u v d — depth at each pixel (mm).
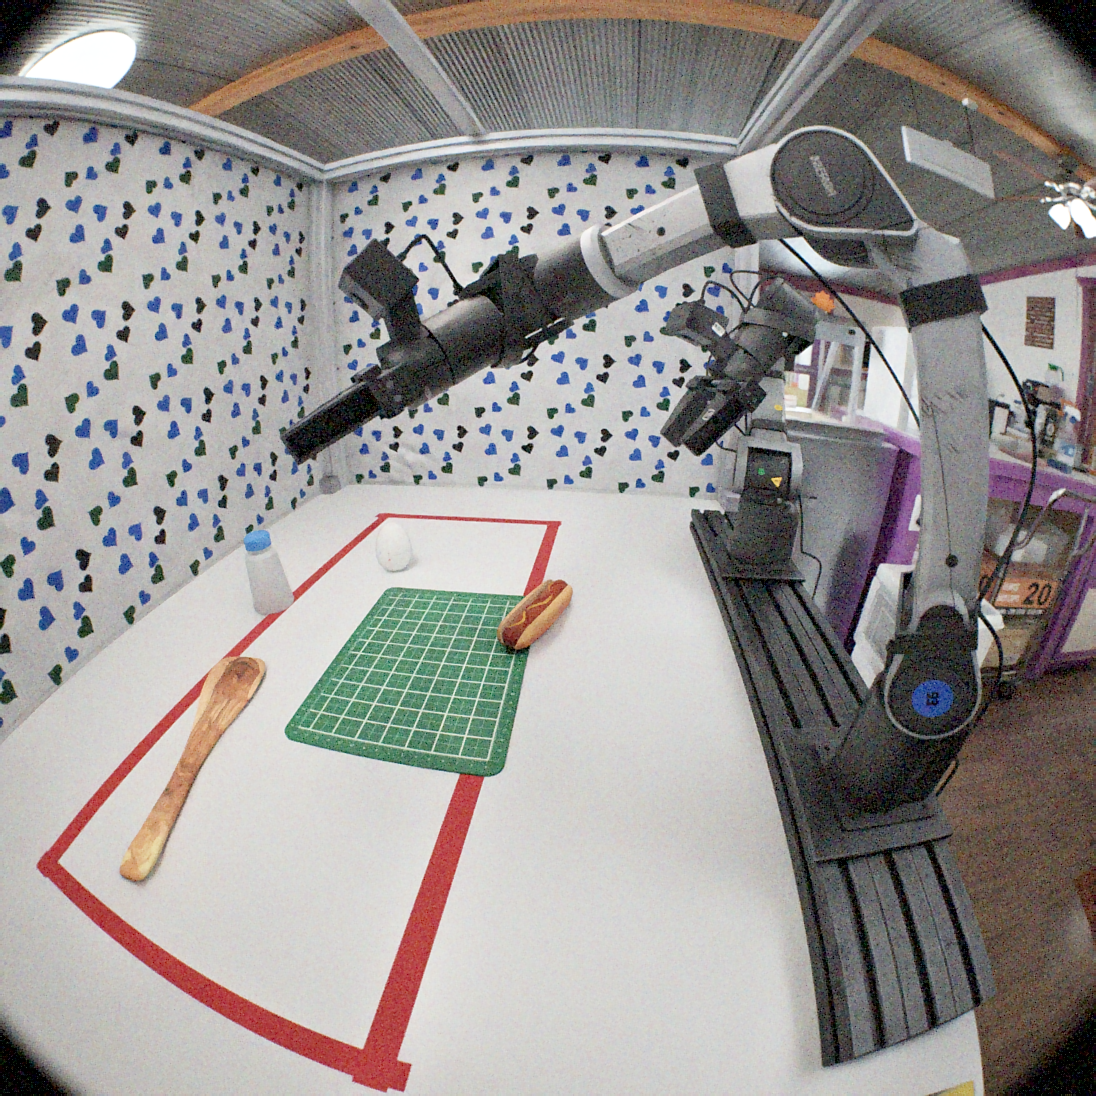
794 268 4727
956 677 186
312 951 208
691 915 244
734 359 470
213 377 663
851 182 150
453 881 274
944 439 180
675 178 745
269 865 263
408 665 497
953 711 189
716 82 1614
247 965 184
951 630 185
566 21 1256
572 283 300
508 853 299
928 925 162
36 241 254
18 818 200
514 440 1026
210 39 821
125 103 259
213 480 699
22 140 144
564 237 832
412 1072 142
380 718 420
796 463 560
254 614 579
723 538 707
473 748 392
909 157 1159
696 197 225
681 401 552
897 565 1176
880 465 1222
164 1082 71
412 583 672
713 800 335
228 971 175
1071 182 736
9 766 245
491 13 1134
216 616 568
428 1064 149
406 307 309
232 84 1287
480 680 478
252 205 640
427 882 272
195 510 661
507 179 789
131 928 172
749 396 431
